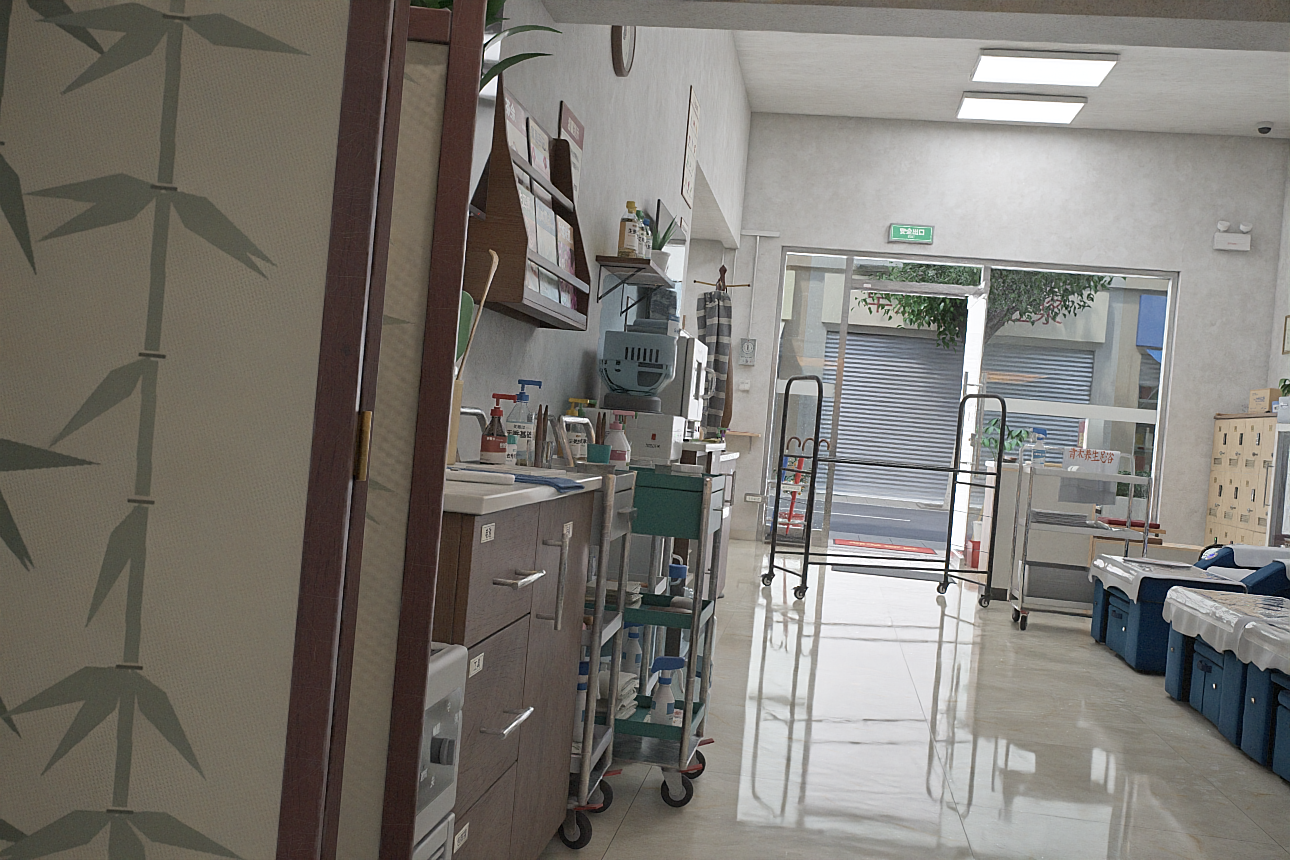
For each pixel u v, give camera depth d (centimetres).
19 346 99.6
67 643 100.2
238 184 100.9
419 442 126.0
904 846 275.7
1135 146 964.6
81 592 100.3
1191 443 956.8
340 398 100.9
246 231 101.0
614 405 397.6
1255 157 951.4
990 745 377.6
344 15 101.4
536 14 324.0
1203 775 363.7
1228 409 953.0
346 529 102.0
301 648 100.9
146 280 100.4
